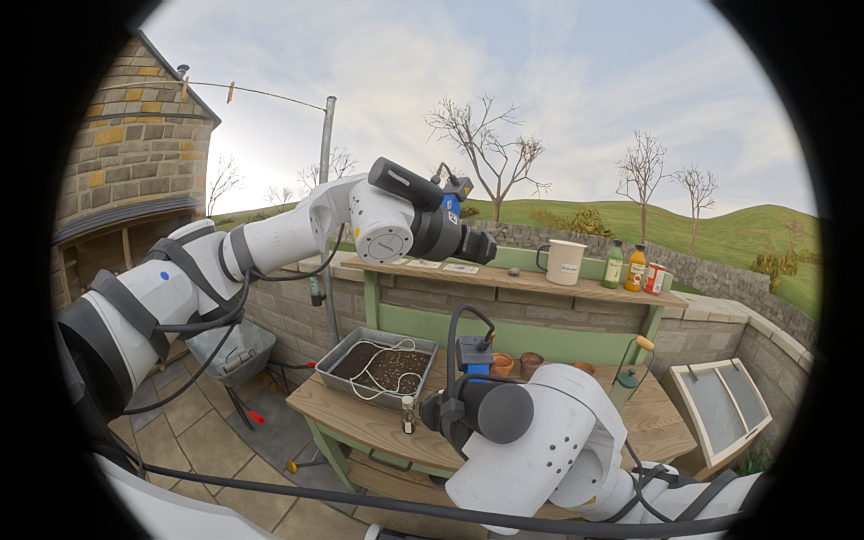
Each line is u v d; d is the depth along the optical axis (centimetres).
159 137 77.5
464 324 89.6
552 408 10.9
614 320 76.4
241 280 21.3
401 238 23.7
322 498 5.3
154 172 89.9
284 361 148.6
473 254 35.5
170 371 99.9
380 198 23.7
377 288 96.1
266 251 20.8
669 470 8.3
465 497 8.4
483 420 9.5
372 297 94.7
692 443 22.0
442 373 75.3
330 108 72.5
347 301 109.6
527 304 86.0
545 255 74.7
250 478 61.4
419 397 63.4
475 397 11.0
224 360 115.8
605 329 78.8
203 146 152.1
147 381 68.0
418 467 48.0
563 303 78.9
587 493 9.0
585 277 72.3
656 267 53.9
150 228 102.8
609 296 57.0
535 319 86.7
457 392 13.2
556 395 11.5
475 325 88.5
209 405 95.8
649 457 27.7
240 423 96.5
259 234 20.3
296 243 21.9
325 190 24.3
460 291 87.7
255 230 20.3
